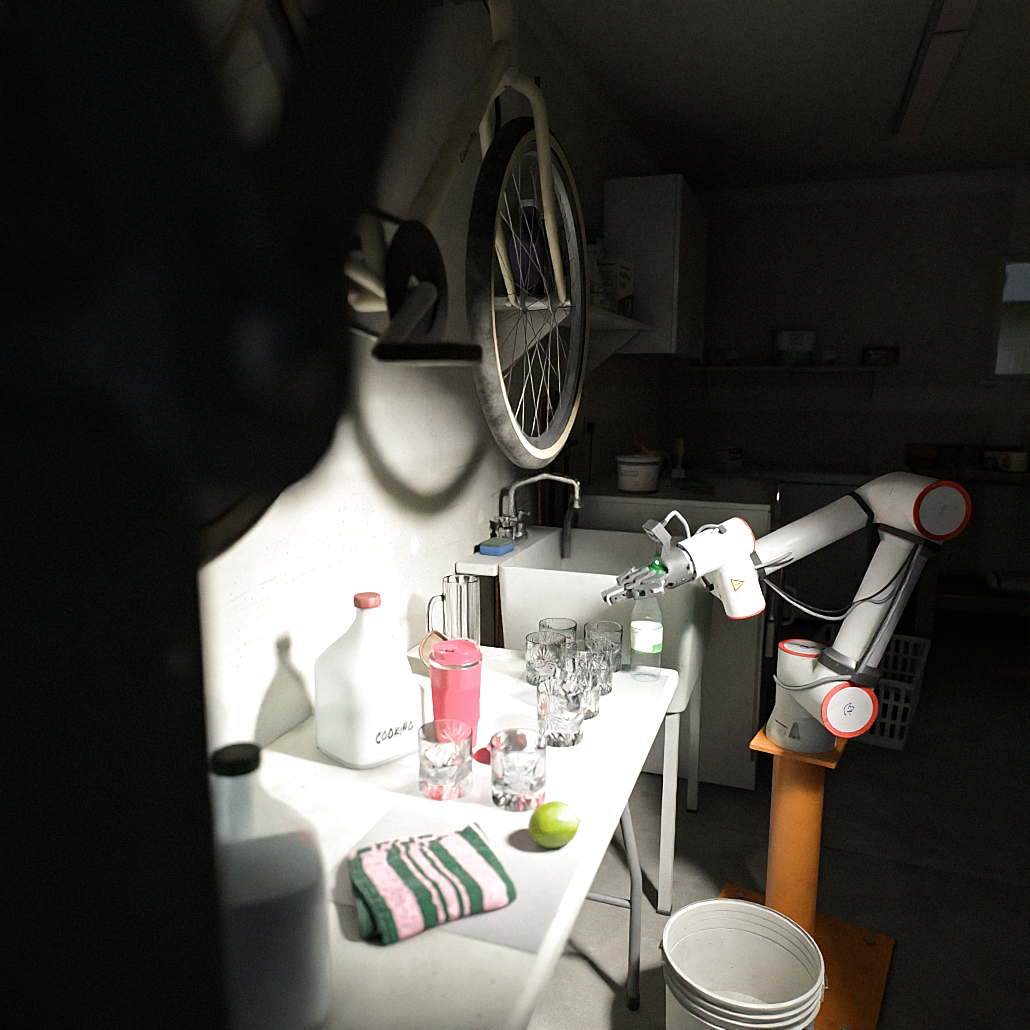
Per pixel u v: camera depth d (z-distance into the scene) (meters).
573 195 1.728
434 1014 0.783
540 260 2.073
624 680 1.649
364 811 1.149
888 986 1.816
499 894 0.932
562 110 2.739
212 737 0.315
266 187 0.170
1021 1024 1.713
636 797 2.628
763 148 4.028
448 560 2.063
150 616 0.281
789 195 4.771
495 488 2.348
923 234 4.568
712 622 2.610
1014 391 4.530
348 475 1.588
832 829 2.448
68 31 0.154
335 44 0.235
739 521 1.589
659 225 3.238
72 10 0.151
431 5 0.236
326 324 0.194
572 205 1.742
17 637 0.234
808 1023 1.442
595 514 2.690
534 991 0.823
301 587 1.459
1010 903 2.107
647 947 1.936
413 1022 0.774
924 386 4.678
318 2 0.247
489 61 1.305
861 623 1.587
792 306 4.854
